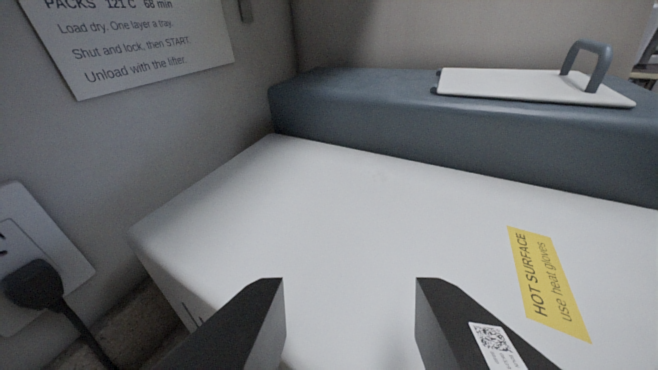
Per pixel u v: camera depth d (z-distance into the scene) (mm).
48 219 214
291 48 510
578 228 180
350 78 360
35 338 225
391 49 423
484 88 248
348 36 451
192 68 316
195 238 199
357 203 222
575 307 134
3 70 184
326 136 335
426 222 196
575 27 302
